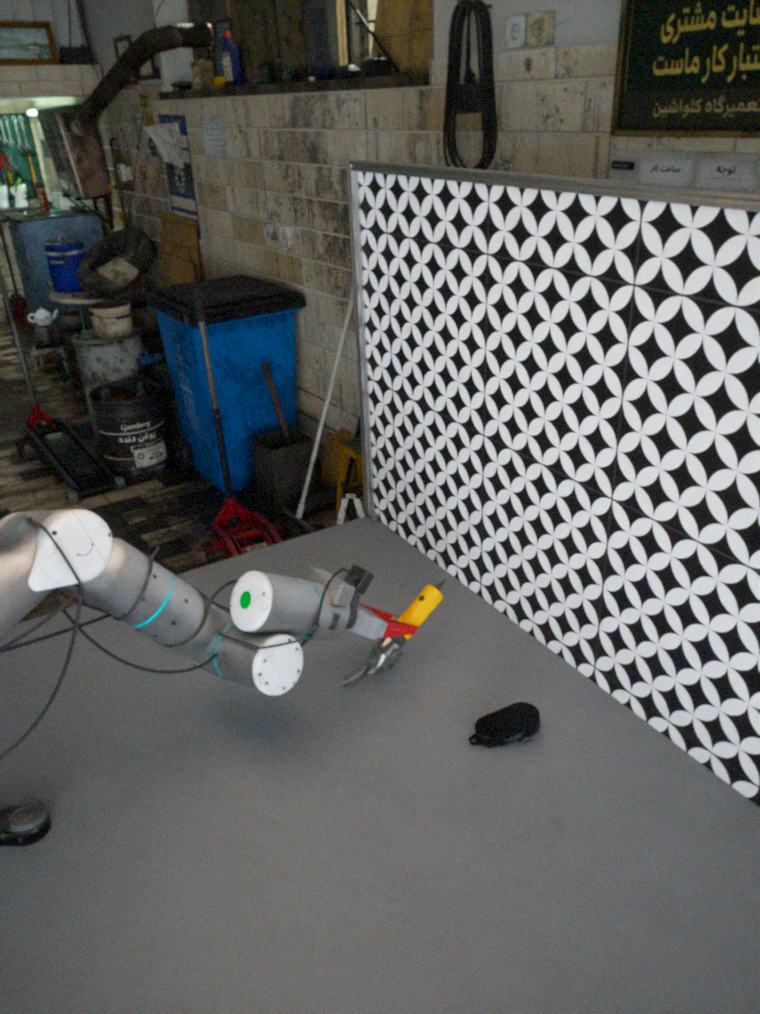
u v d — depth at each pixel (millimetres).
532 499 1545
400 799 1294
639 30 2115
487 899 1129
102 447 4402
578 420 1375
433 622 1724
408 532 2024
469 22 2483
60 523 1054
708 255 1072
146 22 4746
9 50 5263
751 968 1029
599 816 1250
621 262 1203
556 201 1284
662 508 1263
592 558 1439
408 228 1664
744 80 1927
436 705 1490
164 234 5370
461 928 1091
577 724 1432
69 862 1211
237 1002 1014
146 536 3842
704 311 1101
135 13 4840
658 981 1018
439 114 2850
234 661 1309
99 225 6361
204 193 4711
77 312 5869
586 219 1240
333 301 3834
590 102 2311
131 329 4662
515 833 1227
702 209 1062
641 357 1218
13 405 5626
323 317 3958
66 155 6079
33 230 6113
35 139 7433
